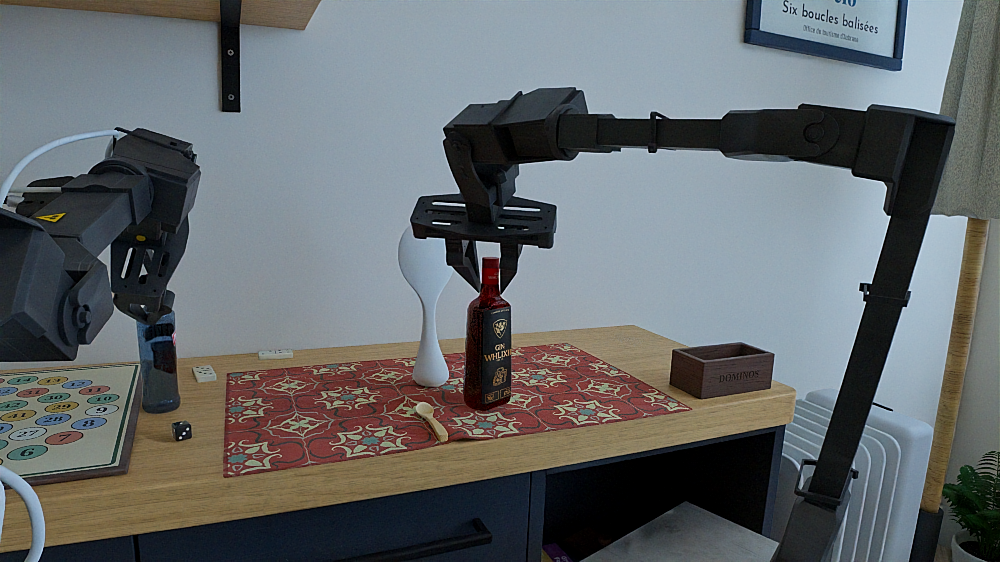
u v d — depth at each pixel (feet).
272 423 2.185
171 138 1.721
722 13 3.799
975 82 3.685
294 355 3.003
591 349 3.304
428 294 2.644
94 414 2.133
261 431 2.114
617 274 3.806
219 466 1.855
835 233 4.530
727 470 3.101
